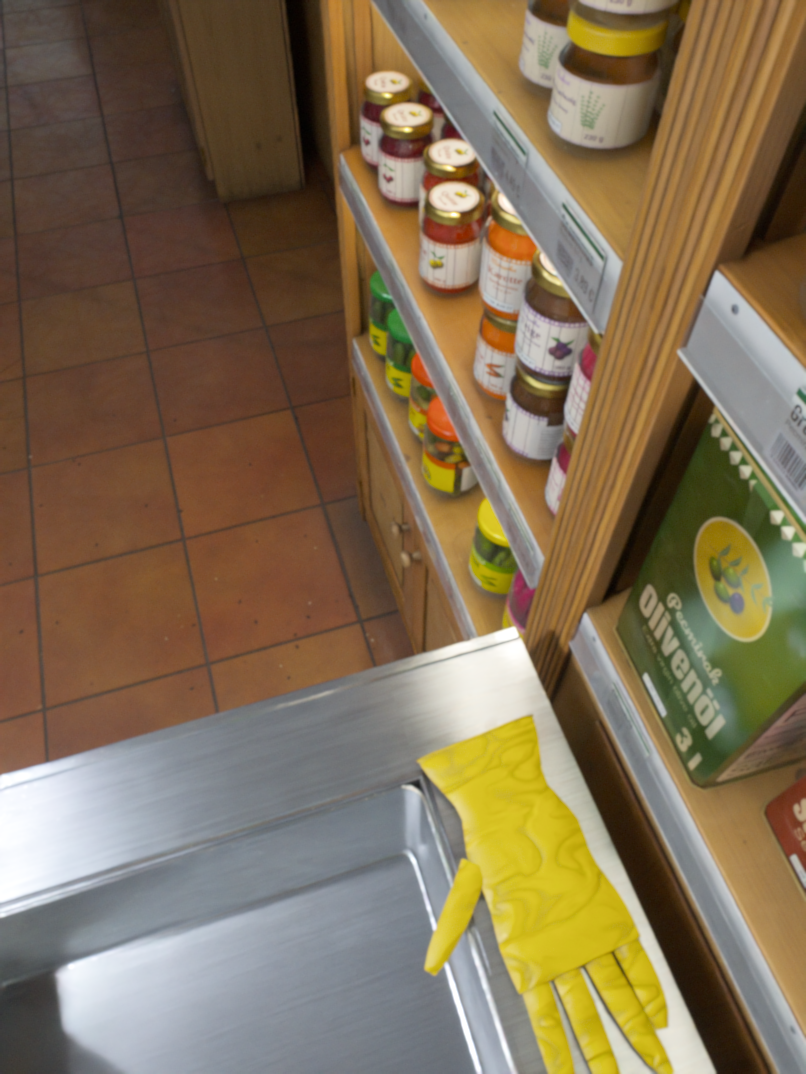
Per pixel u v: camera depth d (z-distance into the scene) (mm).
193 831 588
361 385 1424
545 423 732
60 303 2313
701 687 526
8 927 578
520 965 528
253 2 2167
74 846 582
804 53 305
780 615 422
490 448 804
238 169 2525
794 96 319
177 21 2150
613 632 649
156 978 696
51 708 1599
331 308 2297
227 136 2432
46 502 1895
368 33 1016
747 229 370
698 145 369
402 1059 662
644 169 519
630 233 479
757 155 337
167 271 2397
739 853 550
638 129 511
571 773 612
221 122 2394
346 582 1768
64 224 2535
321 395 2096
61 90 3028
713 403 491
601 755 706
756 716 471
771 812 551
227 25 2192
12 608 1728
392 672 658
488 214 901
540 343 665
